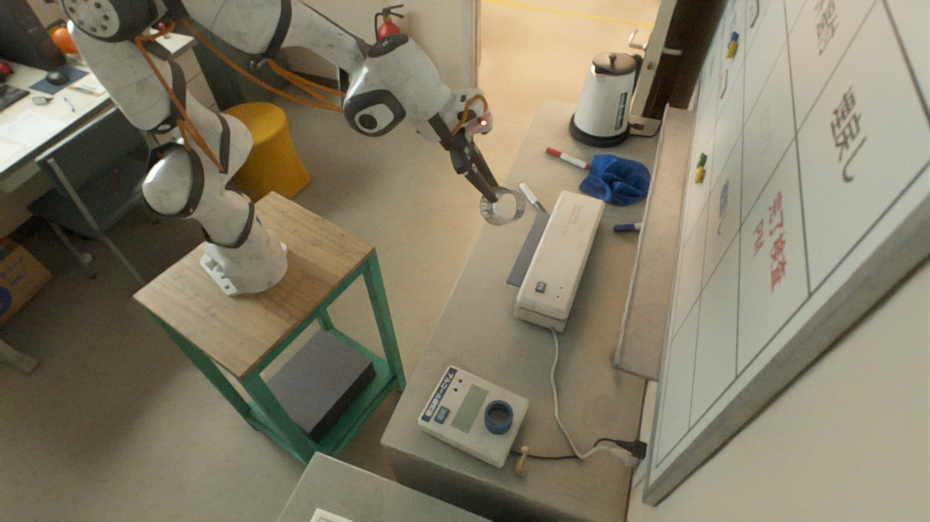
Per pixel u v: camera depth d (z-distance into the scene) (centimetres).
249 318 114.7
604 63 133.3
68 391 192.2
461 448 88.9
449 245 239.3
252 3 71.9
